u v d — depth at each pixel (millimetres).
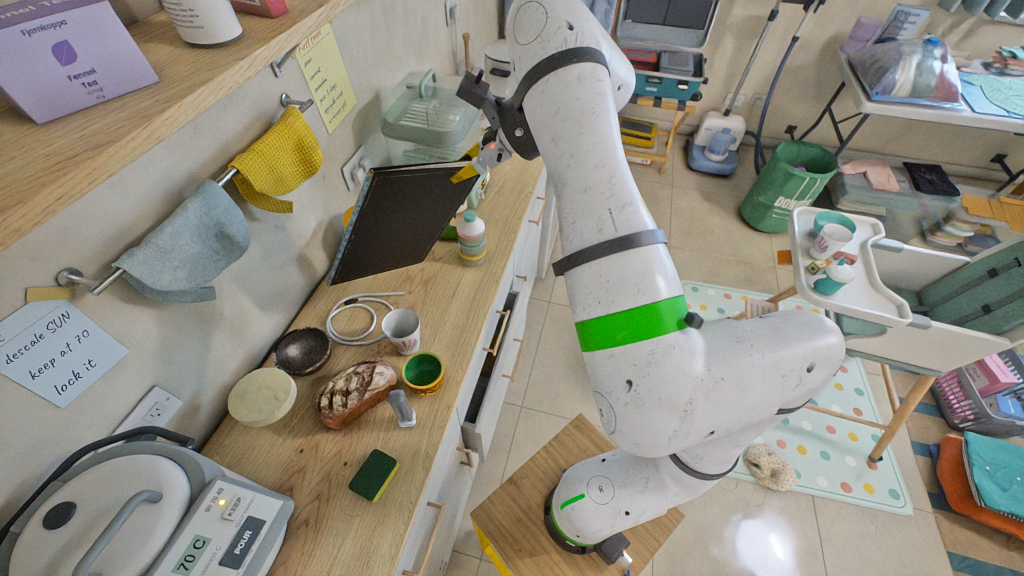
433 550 1075
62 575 471
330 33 950
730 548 1504
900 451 1736
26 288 531
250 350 927
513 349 1360
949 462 1647
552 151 453
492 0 1958
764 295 2217
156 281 619
